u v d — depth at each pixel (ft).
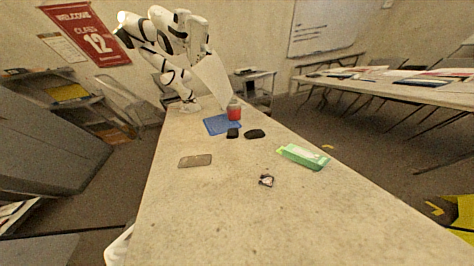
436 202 2.609
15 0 3.523
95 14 4.046
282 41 6.323
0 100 3.339
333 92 8.390
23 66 4.509
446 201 2.598
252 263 0.850
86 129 6.746
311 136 4.952
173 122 3.056
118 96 6.128
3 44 4.029
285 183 1.299
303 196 1.164
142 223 1.174
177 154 1.974
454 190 2.739
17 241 1.200
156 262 0.927
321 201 1.107
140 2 4.159
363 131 4.751
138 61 5.318
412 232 0.861
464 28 5.441
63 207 3.871
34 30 3.992
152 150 5.777
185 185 1.461
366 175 3.308
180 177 1.573
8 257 1.117
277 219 1.042
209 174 1.545
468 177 2.912
